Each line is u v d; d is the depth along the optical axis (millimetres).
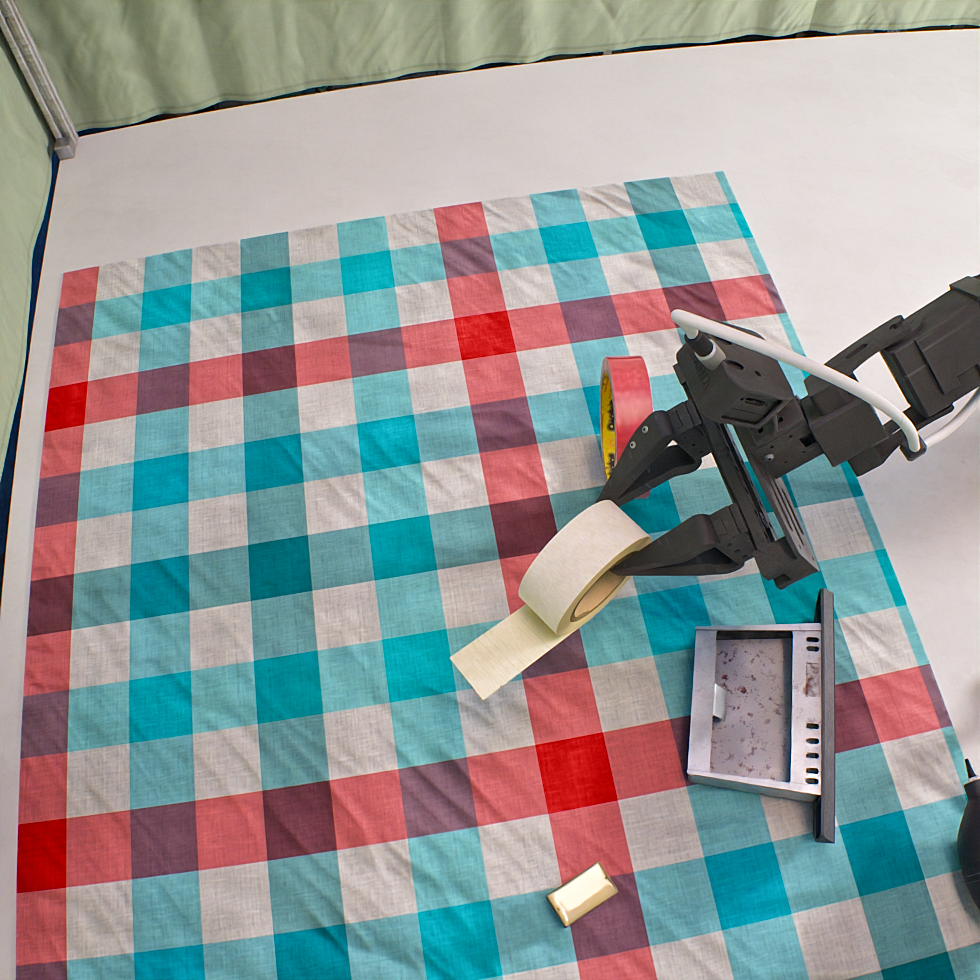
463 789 621
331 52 964
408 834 606
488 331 816
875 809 604
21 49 856
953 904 570
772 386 437
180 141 965
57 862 598
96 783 625
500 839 603
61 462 760
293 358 807
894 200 894
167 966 564
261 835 607
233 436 768
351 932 575
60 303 851
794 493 728
